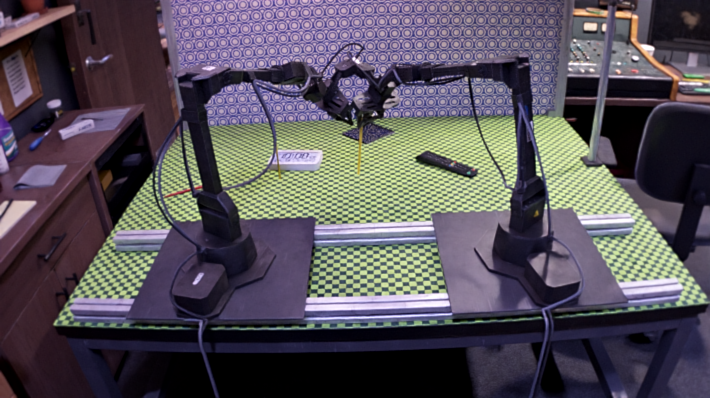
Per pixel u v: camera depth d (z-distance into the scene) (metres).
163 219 1.487
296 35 1.908
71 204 1.615
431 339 1.119
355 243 1.335
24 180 1.550
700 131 1.466
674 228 1.756
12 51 1.850
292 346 1.132
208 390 1.853
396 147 1.831
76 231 1.642
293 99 2.035
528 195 1.101
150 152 2.237
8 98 1.845
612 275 1.111
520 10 1.848
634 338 1.952
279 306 1.084
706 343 1.875
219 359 1.987
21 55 1.914
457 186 1.579
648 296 1.068
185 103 1.010
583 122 3.232
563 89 1.970
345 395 1.822
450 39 1.911
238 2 1.842
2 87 1.801
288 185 1.628
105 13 2.347
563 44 1.880
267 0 1.840
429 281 1.206
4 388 1.019
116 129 1.928
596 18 2.411
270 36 1.909
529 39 1.903
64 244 1.563
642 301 1.075
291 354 2.003
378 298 1.103
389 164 1.722
